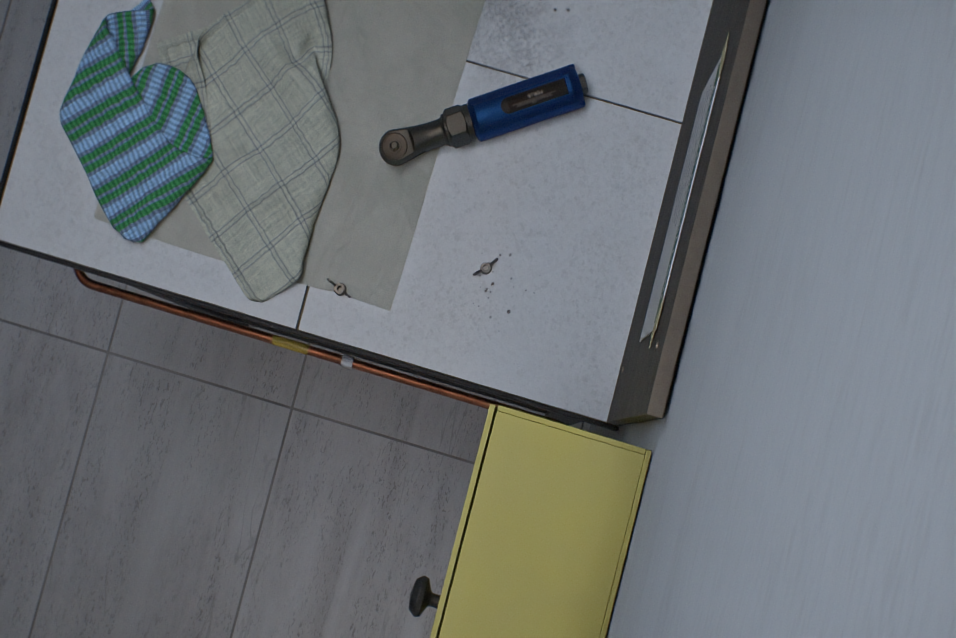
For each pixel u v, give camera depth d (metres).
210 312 1.965
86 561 2.219
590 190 1.456
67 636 2.212
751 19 0.999
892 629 0.330
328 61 1.466
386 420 2.224
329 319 1.453
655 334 1.079
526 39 1.469
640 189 1.455
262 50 1.455
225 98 1.466
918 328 0.376
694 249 0.988
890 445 0.374
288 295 1.456
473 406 2.223
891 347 0.400
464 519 1.020
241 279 1.453
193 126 1.460
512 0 1.473
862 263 0.468
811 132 0.655
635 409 1.087
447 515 2.211
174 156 1.450
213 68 1.471
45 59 1.480
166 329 2.243
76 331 2.246
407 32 1.472
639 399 1.072
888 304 0.416
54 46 1.480
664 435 0.977
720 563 0.601
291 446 2.225
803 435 0.493
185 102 1.463
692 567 0.680
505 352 1.447
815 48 0.715
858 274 0.470
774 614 0.465
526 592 1.013
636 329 1.332
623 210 1.454
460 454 2.218
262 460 2.224
